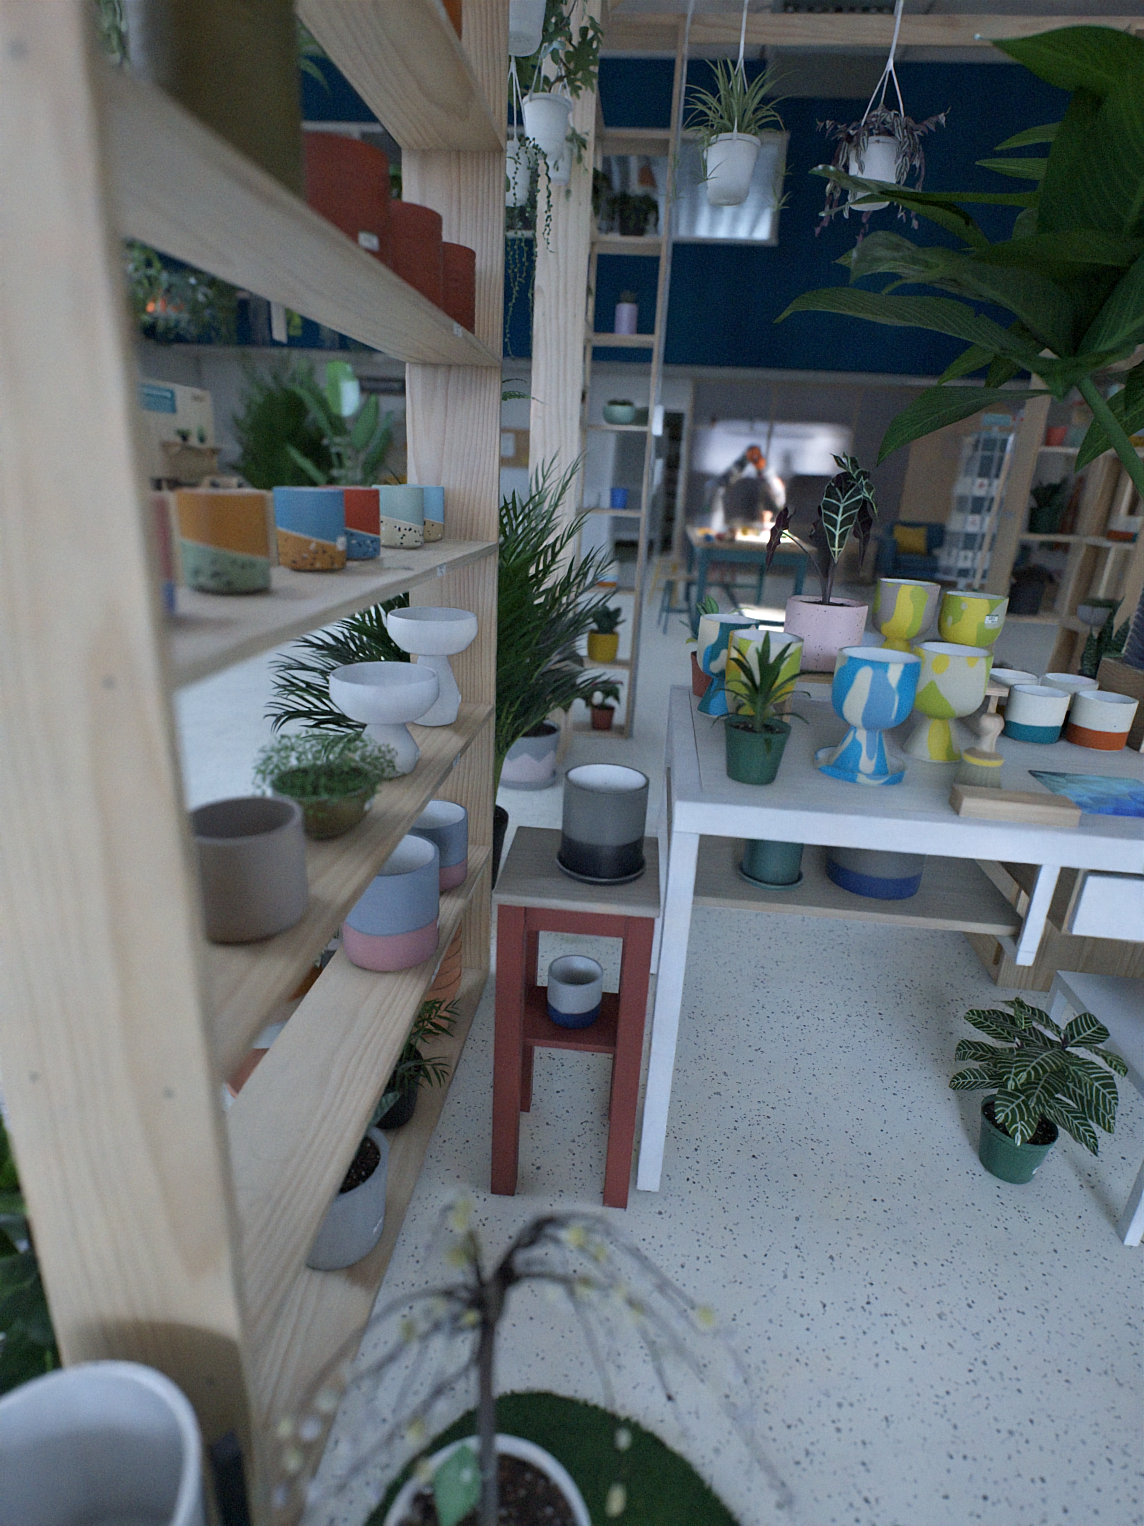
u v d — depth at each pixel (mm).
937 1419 1092
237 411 11104
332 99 8768
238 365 10905
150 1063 647
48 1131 684
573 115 2706
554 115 2271
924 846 1146
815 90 5684
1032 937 1188
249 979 788
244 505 823
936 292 8778
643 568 3611
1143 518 2936
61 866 593
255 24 656
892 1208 1410
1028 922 1181
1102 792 1279
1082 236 1108
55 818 580
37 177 444
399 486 1439
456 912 1588
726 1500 993
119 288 467
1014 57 1044
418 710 1259
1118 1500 1014
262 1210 937
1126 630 2413
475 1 1353
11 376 481
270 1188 966
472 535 1644
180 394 6997
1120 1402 1125
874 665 1209
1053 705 1479
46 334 471
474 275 1388
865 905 1266
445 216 1462
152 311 8887
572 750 3660
